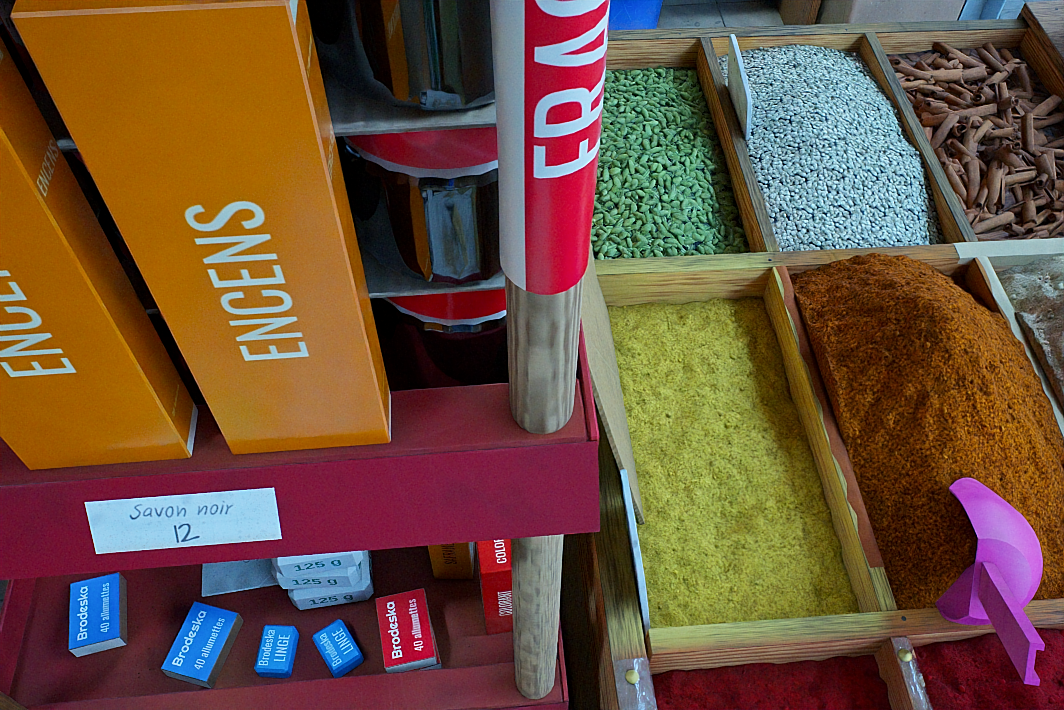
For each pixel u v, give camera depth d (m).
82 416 0.328
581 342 0.389
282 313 0.293
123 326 0.298
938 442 0.707
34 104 0.247
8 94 0.233
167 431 0.340
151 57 0.216
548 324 0.306
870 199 0.912
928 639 0.664
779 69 1.019
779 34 1.058
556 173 0.251
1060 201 0.928
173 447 0.349
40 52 0.212
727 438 0.789
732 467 0.773
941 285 0.780
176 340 0.299
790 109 0.955
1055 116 1.007
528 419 0.356
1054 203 0.928
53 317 0.285
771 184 0.915
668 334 0.856
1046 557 0.714
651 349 0.847
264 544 0.366
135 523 0.358
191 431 0.358
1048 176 0.946
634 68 1.076
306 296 0.287
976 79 1.052
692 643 0.644
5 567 0.361
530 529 0.372
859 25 1.072
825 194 0.908
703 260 0.852
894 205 0.916
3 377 0.306
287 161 0.244
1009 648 0.522
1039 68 1.063
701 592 0.710
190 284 0.278
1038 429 0.738
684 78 1.064
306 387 0.326
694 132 0.989
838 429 0.749
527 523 0.371
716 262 0.851
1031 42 1.075
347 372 0.321
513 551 0.465
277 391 0.326
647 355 0.845
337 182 0.264
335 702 0.641
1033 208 0.931
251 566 0.730
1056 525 0.722
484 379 0.397
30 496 0.352
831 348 0.772
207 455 0.358
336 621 0.691
